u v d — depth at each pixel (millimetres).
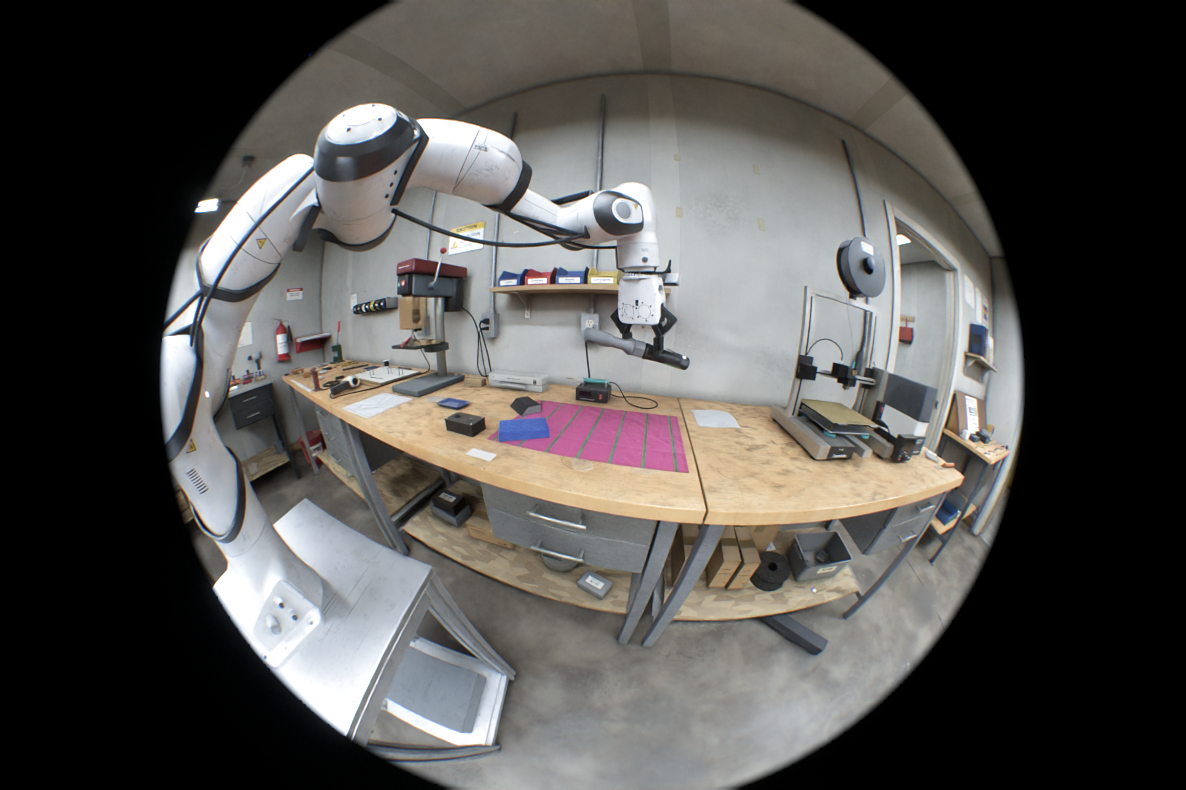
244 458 669
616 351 1028
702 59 419
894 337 637
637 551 487
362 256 1271
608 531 488
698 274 874
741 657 486
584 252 954
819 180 587
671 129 708
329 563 183
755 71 371
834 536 737
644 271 496
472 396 896
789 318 817
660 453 569
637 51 453
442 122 161
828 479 401
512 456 528
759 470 480
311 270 1351
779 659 401
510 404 842
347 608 134
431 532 961
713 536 430
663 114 687
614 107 720
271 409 857
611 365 1047
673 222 841
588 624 753
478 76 555
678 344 962
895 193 390
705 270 863
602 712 346
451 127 169
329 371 1140
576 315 1029
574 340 1058
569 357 1082
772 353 871
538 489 443
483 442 575
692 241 845
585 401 914
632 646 641
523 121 819
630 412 823
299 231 114
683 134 705
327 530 239
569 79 687
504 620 723
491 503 553
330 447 858
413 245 1136
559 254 979
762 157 645
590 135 794
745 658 474
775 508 353
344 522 937
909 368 1477
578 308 1020
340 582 165
